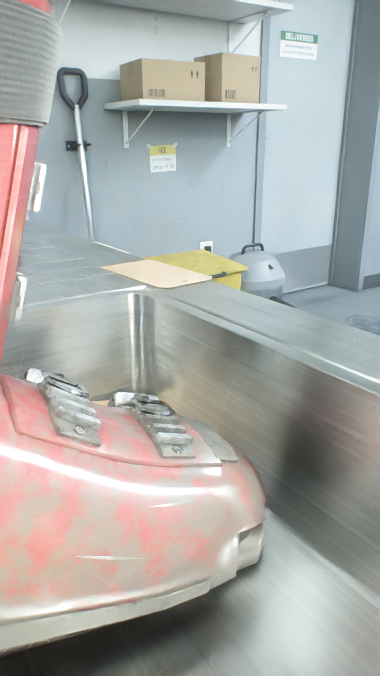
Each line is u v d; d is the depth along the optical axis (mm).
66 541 234
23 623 235
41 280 515
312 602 301
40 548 229
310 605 299
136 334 485
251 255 2671
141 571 252
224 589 310
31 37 175
